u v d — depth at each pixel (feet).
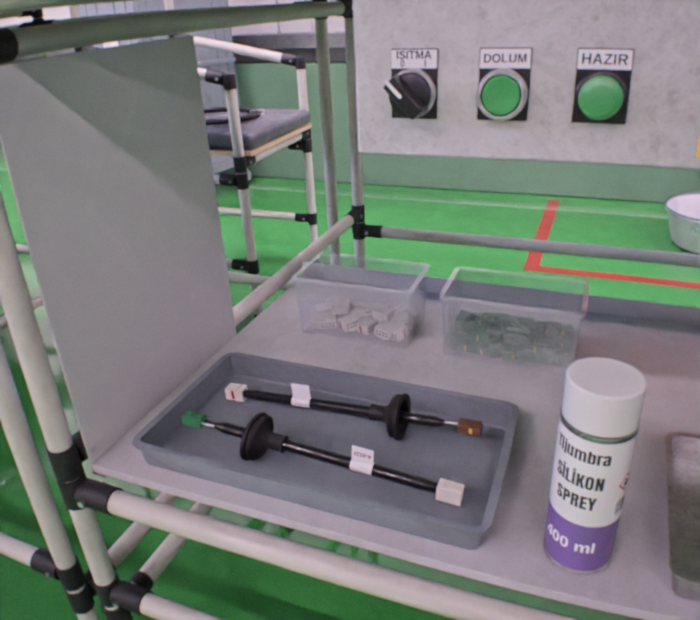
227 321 3.244
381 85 1.293
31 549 2.859
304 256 4.101
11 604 3.351
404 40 1.239
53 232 2.131
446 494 2.135
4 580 3.506
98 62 2.216
